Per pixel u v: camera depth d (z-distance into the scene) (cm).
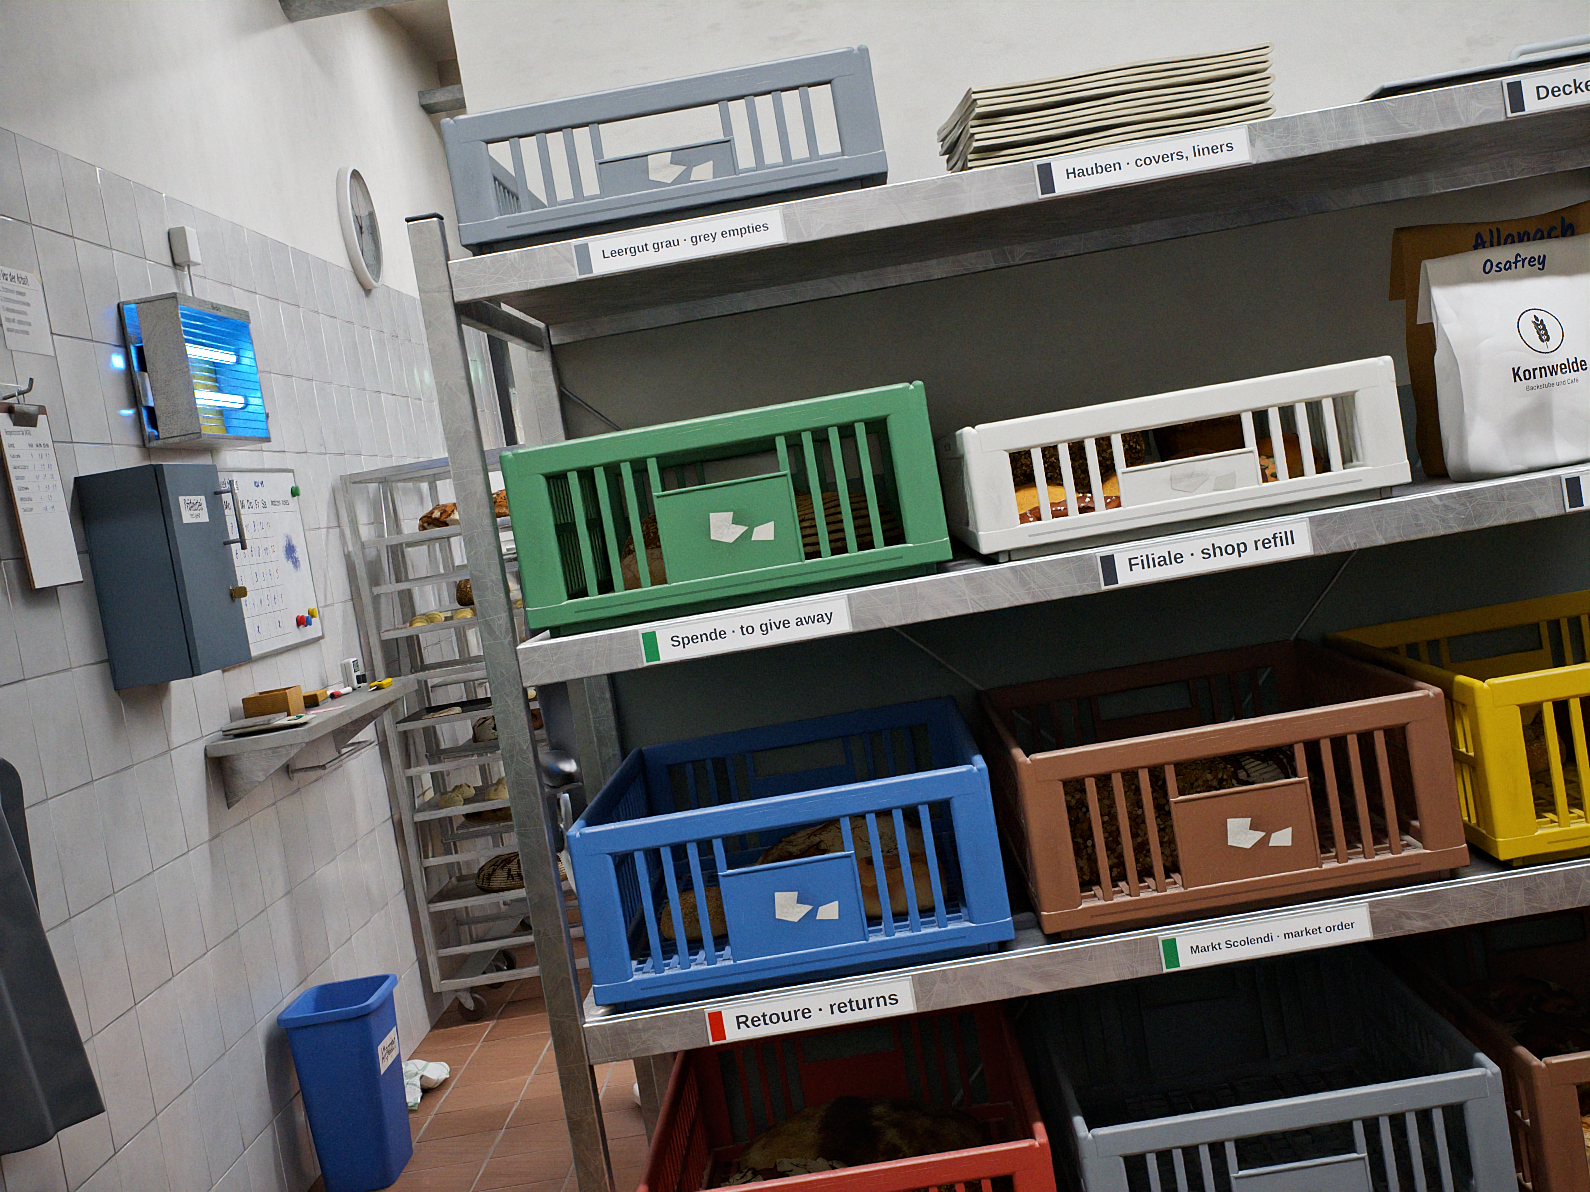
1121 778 189.3
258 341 510.6
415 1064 507.9
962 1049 250.7
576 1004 190.1
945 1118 237.0
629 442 188.3
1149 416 187.0
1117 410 187.0
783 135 186.5
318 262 586.0
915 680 251.1
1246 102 194.0
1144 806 189.3
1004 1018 234.4
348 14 684.6
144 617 375.3
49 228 382.8
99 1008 346.1
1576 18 244.4
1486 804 190.1
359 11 703.6
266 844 450.3
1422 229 212.5
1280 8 245.2
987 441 187.5
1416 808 202.7
